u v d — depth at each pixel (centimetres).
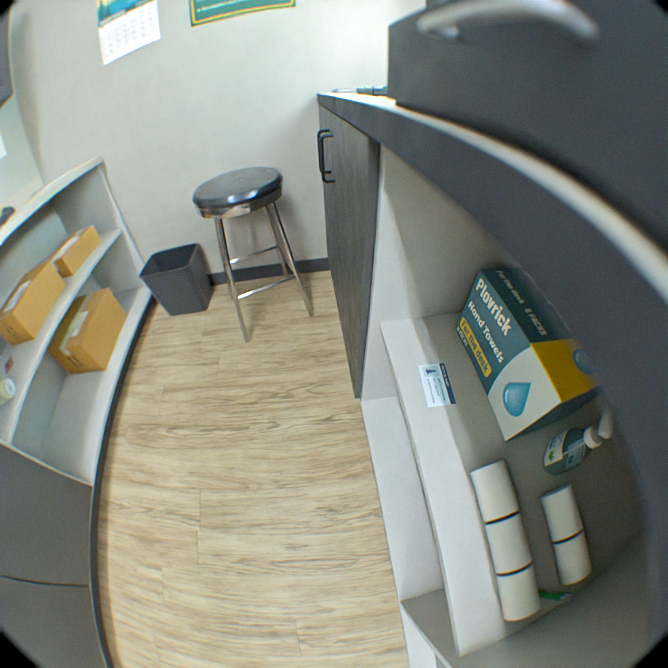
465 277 48.9
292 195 114.0
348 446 87.0
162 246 120.2
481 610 19.8
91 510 58.9
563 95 5.2
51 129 54.2
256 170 87.3
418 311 54.8
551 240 7.2
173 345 117.7
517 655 9.7
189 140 85.2
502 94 8.3
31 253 69.6
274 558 61.8
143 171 89.0
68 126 58.2
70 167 72.8
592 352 6.0
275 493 76.4
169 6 37.7
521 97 7.3
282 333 121.0
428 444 38.5
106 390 87.2
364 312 54.5
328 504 74.0
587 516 24.9
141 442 85.0
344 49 67.3
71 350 79.7
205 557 59.7
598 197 6.4
